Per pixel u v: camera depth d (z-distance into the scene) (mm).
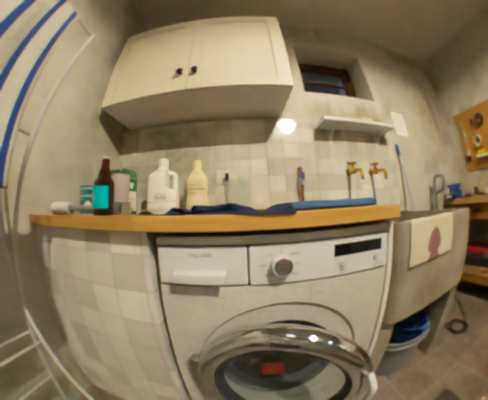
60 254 381
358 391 187
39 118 175
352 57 1117
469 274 579
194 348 368
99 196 452
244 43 755
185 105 858
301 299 382
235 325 384
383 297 374
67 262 380
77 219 362
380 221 428
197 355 358
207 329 375
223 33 764
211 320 377
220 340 315
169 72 739
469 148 814
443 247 380
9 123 84
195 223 363
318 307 387
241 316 386
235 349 288
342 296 381
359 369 204
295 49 1136
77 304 368
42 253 380
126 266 383
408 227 392
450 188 867
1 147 78
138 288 378
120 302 373
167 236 397
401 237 400
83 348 347
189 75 727
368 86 1085
